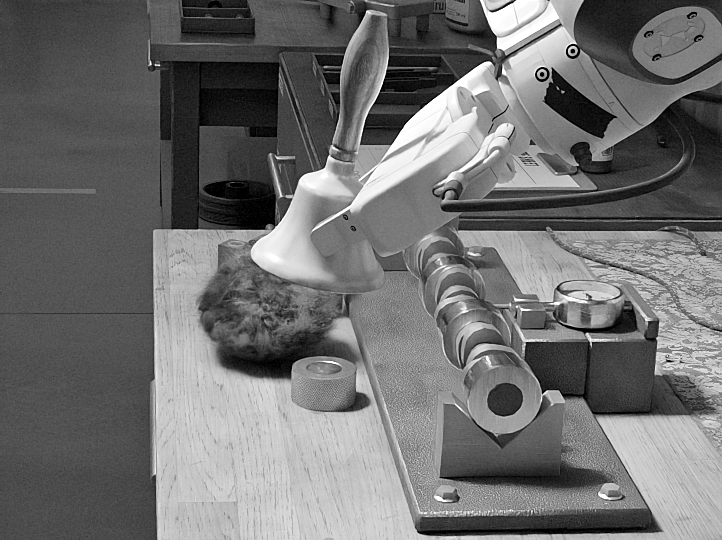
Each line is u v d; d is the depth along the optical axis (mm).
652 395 1519
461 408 1333
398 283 1767
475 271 1547
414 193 983
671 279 1861
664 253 1943
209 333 1586
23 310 4348
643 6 902
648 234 2010
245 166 4895
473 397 1329
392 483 1373
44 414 3760
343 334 1674
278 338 1548
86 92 6531
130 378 3966
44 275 4598
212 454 1410
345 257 1082
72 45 7303
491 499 1315
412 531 1298
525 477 1354
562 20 939
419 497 1314
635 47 924
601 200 938
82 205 5193
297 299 1552
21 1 8176
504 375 1326
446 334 1441
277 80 2976
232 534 1283
